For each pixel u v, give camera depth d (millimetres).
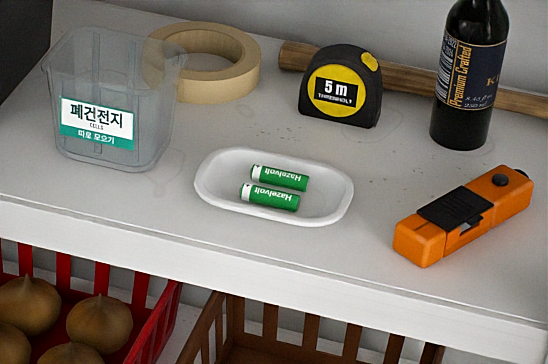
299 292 1122
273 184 1190
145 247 1142
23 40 1280
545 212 1199
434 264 1129
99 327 1520
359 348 1600
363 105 1271
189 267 1140
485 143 1280
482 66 1213
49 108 1275
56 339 1568
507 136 1292
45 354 1479
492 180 1178
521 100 1307
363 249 1138
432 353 1514
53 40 1375
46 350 1552
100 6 1438
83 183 1185
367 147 1261
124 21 1416
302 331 1645
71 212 1152
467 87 1226
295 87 1336
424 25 1386
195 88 1290
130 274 1672
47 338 1568
